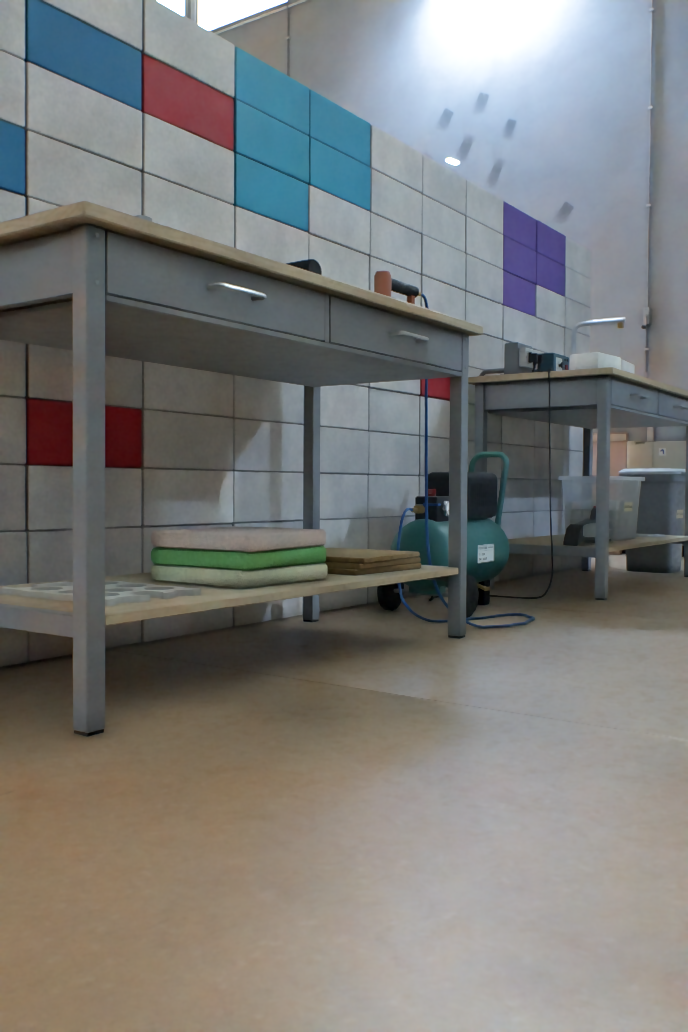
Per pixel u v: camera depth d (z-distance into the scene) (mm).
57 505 2287
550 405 3694
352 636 2666
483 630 2795
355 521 3328
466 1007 761
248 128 2820
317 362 2343
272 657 2327
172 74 2571
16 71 2170
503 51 6616
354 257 3295
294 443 3039
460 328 2548
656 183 6019
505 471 3452
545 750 1513
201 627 2703
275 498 2967
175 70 2580
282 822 1180
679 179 5936
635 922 913
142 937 876
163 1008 757
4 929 890
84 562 1570
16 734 1590
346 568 2390
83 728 1579
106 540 2412
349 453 3286
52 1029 727
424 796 1283
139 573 2390
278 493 2979
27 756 1460
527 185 6530
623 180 6142
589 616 3120
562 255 4792
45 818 1188
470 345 4004
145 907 939
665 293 5999
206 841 1115
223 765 1420
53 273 1615
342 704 1826
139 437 2496
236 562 2042
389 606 3205
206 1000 769
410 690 1957
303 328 2028
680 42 5917
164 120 2552
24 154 2193
